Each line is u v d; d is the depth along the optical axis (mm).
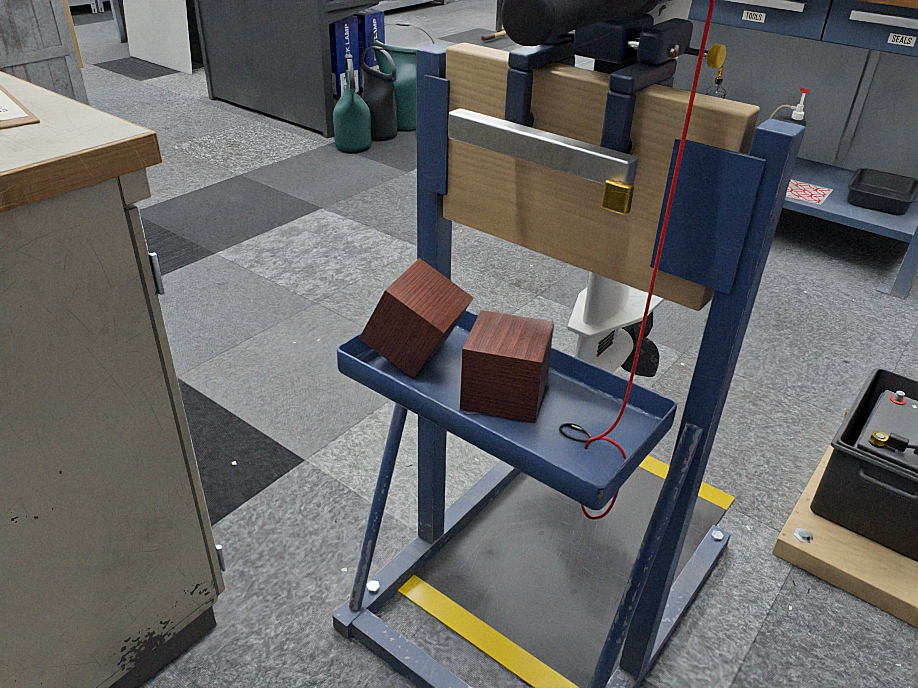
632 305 1219
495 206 1031
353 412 1912
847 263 2677
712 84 3198
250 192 3018
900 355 2206
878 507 1506
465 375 952
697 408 969
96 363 976
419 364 1018
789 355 2187
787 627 1431
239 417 1881
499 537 1585
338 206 2935
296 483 1700
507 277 2513
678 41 854
